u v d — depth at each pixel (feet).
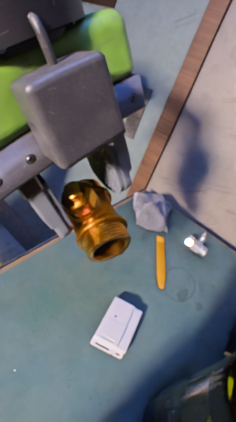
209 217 2.009
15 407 0.583
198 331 1.025
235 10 1.328
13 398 0.597
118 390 0.714
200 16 1.446
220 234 1.997
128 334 0.877
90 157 0.530
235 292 1.322
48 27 0.212
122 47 0.307
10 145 0.284
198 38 1.495
